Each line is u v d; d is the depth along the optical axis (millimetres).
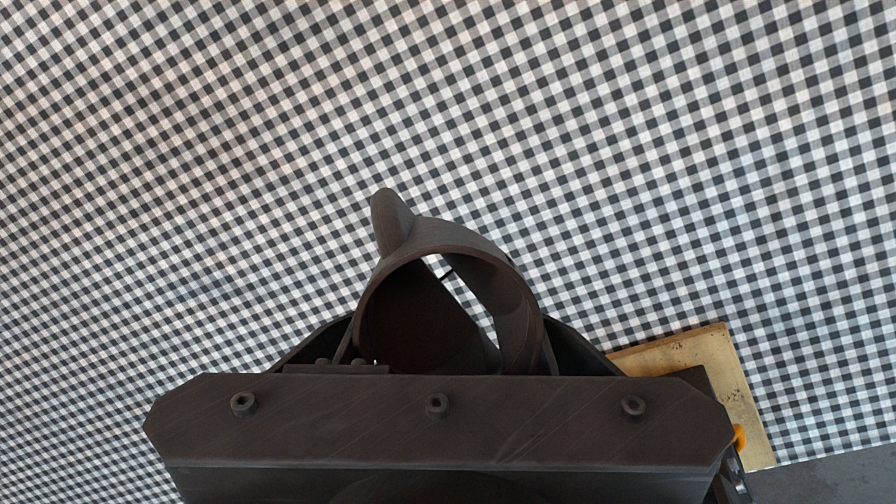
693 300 408
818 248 379
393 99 378
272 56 377
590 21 341
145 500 594
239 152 410
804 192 365
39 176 444
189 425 116
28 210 459
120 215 448
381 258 192
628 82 352
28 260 481
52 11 386
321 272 443
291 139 400
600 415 117
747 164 362
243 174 417
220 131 405
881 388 416
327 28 364
